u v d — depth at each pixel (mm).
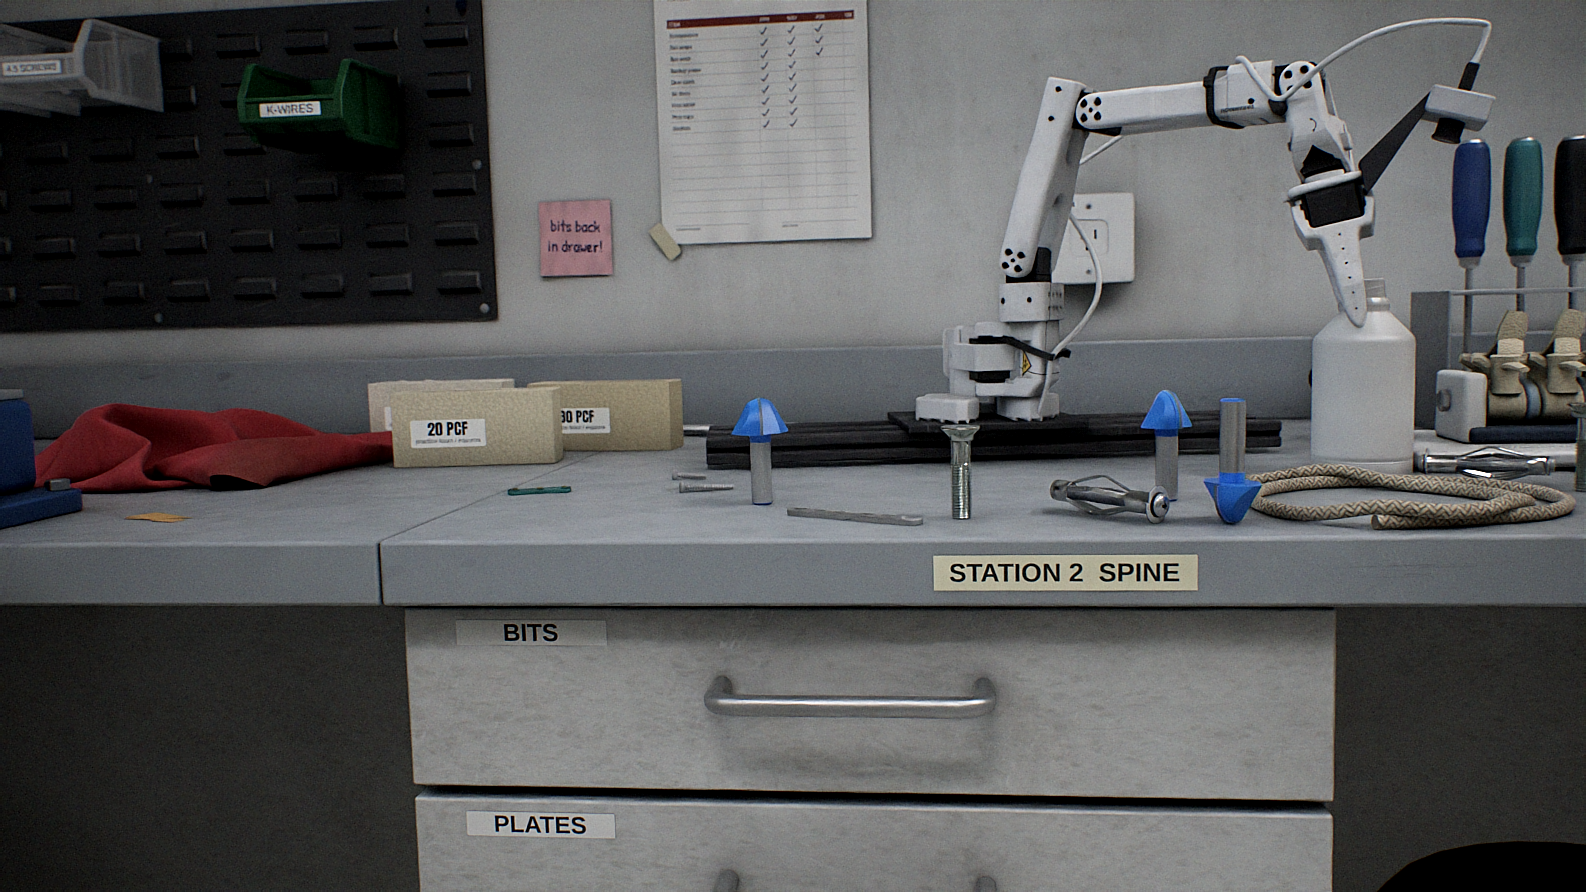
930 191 1270
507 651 694
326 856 1366
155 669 1367
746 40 1272
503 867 707
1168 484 734
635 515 738
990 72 1251
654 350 1319
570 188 1312
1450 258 1219
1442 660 1208
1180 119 851
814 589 648
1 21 1366
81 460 919
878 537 644
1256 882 658
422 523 734
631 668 686
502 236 1326
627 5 1286
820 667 674
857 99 1266
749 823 688
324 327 1359
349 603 679
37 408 1386
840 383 1280
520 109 1310
